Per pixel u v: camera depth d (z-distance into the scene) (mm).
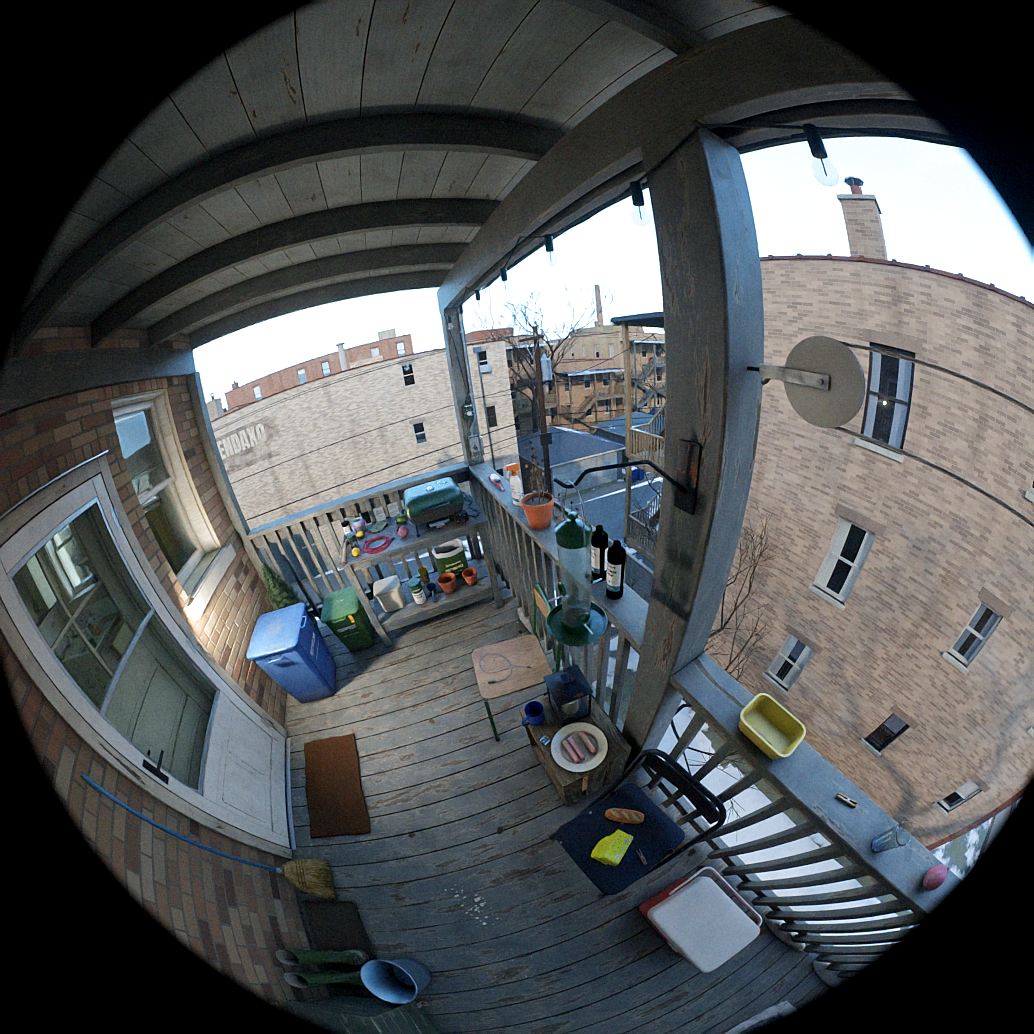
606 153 372
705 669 760
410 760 1413
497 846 980
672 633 724
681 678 752
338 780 1213
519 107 369
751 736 529
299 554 2126
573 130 387
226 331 1283
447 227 1173
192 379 1220
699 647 779
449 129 393
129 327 481
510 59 180
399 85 203
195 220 288
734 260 332
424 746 1505
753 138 188
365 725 1600
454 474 2505
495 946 462
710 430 479
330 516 2189
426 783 1290
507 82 263
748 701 635
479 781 1318
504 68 210
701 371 452
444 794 1238
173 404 1068
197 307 815
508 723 1651
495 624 2406
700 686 716
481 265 1128
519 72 228
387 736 1545
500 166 682
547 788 1269
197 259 469
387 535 2103
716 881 622
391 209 801
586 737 1093
